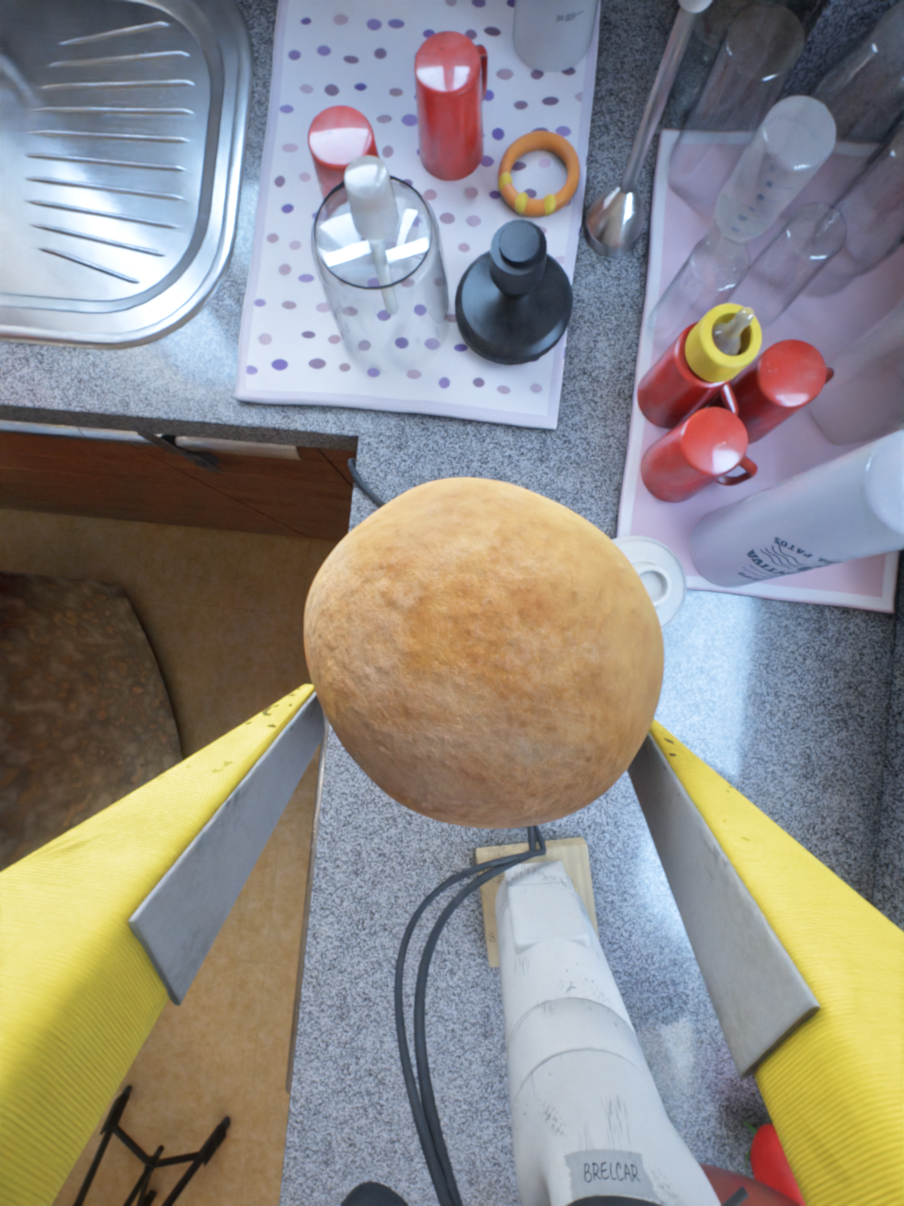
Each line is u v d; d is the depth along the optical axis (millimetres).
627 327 416
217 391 426
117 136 435
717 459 340
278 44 423
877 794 403
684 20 270
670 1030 405
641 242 417
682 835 73
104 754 1006
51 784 875
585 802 75
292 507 834
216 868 62
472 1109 408
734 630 409
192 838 59
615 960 407
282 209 421
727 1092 402
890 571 400
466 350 415
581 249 419
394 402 413
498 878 395
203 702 1292
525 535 65
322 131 354
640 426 408
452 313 417
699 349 323
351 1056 412
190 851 56
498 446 417
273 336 418
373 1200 156
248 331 419
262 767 74
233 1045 1273
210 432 449
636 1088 208
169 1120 1274
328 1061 412
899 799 385
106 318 427
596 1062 215
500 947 332
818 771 405
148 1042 1280
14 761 819
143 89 437
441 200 420
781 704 407
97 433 495
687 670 409
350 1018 412
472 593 61
